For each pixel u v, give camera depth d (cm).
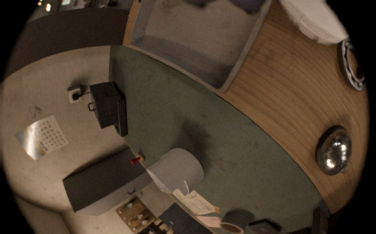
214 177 27.0
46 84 25.8
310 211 7.9
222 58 16.2
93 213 76.2
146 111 38.1
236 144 20.2
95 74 51.5
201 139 25.8
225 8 11.5
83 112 58.6
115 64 46.7
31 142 23.6
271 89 13.1
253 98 15.6
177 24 18.4
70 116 50.6
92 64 45.8
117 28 29.7
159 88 29.6
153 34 23.7
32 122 23.0
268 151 16.0
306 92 9.1
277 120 13.8
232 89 17.5
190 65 19.7
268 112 14.5
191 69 18.0
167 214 197.9
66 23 11.7
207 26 15.1
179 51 21.0
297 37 6.8
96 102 35.4
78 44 21.9
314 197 8.1
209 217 36.8
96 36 25.6
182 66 18.0
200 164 28.9
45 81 24.4
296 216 11.1
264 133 15.9
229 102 18.7
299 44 7.1
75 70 38.8
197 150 27.9
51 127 38.9
